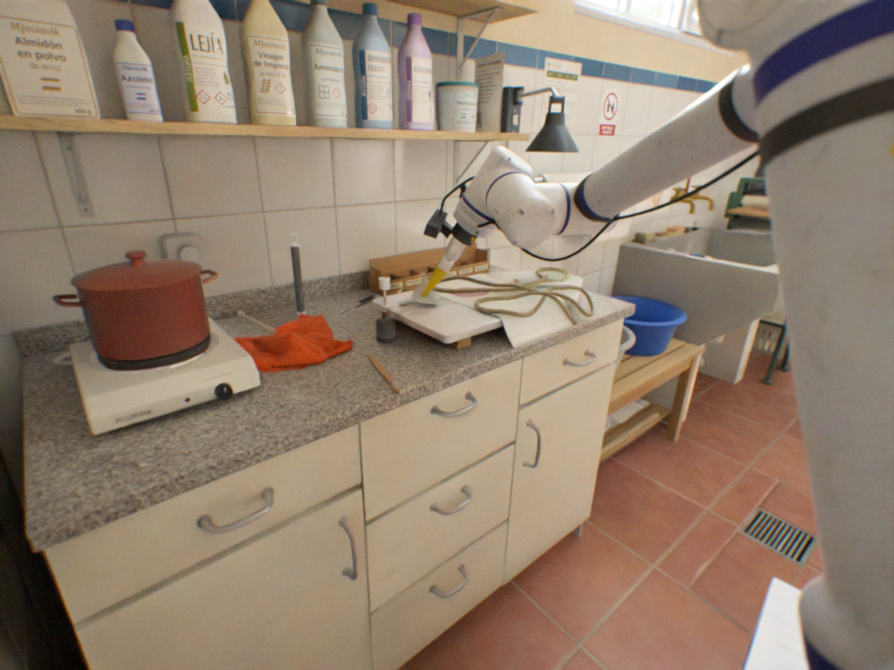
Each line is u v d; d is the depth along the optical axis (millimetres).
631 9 1998
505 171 918
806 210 327
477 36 1353
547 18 1605
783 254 352
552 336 1124
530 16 1556
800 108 326
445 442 1025
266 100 995
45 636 936
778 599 703
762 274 1899
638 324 1912
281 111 1018
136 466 659
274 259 1250
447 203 1568
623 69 1949
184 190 1071
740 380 2855
